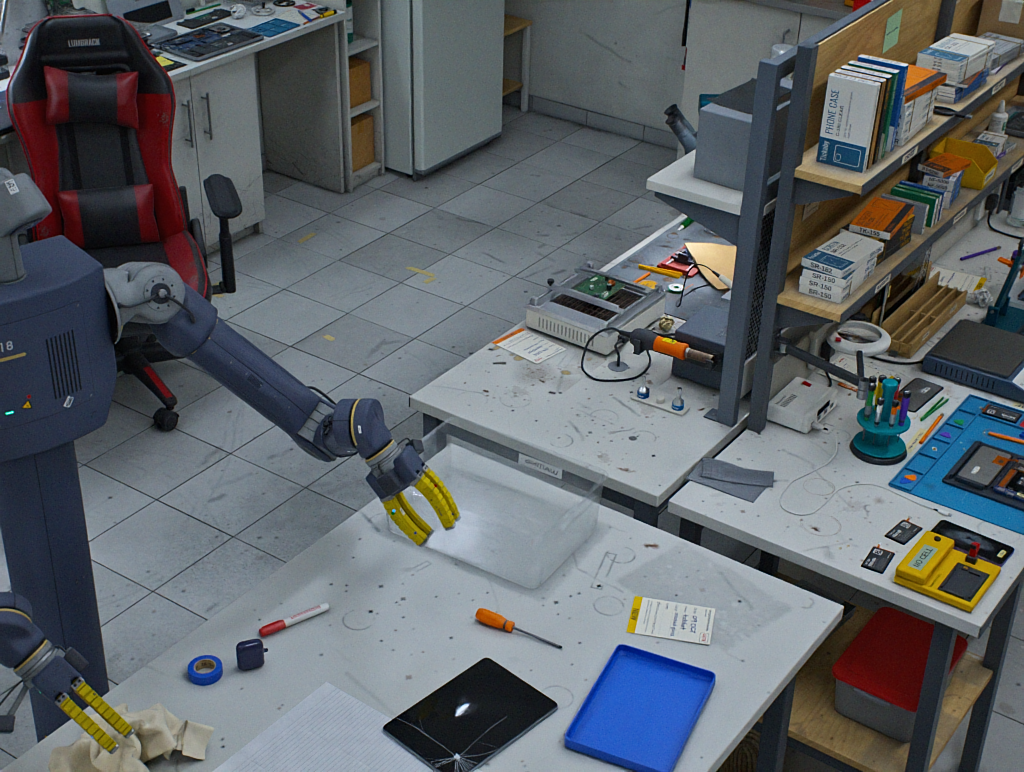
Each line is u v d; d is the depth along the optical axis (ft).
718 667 8.788
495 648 8.881
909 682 10.515
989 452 10.772
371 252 19.177
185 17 18.982
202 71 17.633
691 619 9.135
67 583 9.615
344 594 9.273
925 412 11.316
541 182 21.130
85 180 15.848
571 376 11.658
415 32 19.894
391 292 18.275
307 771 8.039
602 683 8.632
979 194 11.883
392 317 17.746
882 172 9.925
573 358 11.892
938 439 10.967
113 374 9.142
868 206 11.055
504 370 11.714
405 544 9.708
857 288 10.545
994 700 11.444
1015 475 10.549
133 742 7.866
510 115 23.234
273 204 20.322
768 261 10.666
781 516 10.165
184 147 17.871
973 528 10.104
